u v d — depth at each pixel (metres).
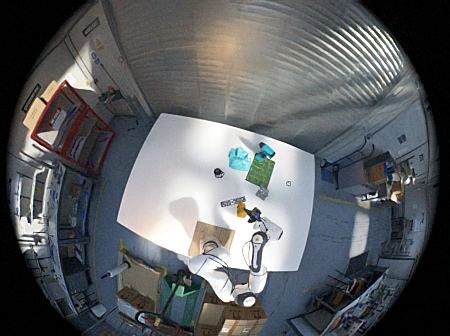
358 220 1.681
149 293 1.051
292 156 1.172
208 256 0.544
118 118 2.113
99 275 1.029
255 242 0.605
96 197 1.562
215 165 1.094
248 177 1.076
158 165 1.063
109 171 1.740
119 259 1.180
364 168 1.188
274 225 0.677
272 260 0.862
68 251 0.726
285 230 0.949
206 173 1.068
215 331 0.656
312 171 1.138
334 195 1.849
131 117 2.120
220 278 0.490
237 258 0.865
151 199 0.968
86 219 1.384
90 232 1.320
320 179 1.931
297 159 1.166
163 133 1.167
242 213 0.973
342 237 1.575
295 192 1.059
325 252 1.498
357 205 1.798
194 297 1.171
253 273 0.547
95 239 1.301
